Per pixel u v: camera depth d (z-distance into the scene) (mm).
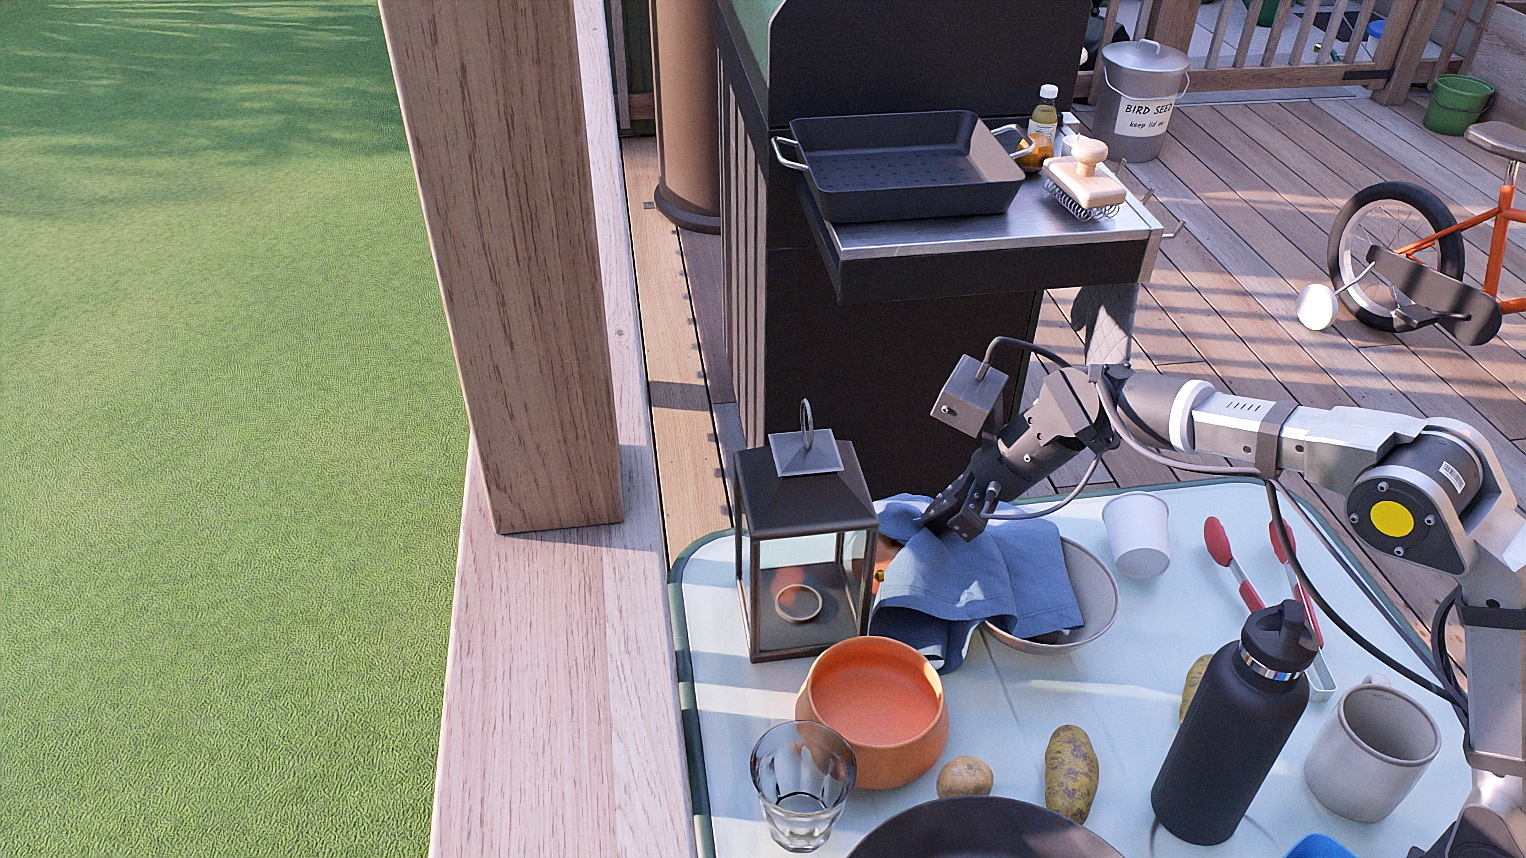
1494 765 697
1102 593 1021
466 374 604
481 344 593
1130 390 810
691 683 990
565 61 499
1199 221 3253
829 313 1770
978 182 1328
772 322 1764
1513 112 3692
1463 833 718
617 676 602
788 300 1741
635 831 527
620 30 3402
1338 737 852
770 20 1445
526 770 554
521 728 574
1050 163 1400
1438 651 775
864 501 913
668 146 3072
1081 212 1385
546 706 586
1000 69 1538
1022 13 1489
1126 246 1365
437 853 516
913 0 1453
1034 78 1555
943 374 1894
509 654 614
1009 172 1387
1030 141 1405
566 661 610
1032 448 883
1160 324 2788
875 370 1864
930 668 924
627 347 863
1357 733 913
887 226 1348
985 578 999
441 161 521
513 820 531
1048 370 2618
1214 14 4898
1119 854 804
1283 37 4654
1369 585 1094
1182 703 948
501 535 691
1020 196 1420
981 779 858
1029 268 1364
